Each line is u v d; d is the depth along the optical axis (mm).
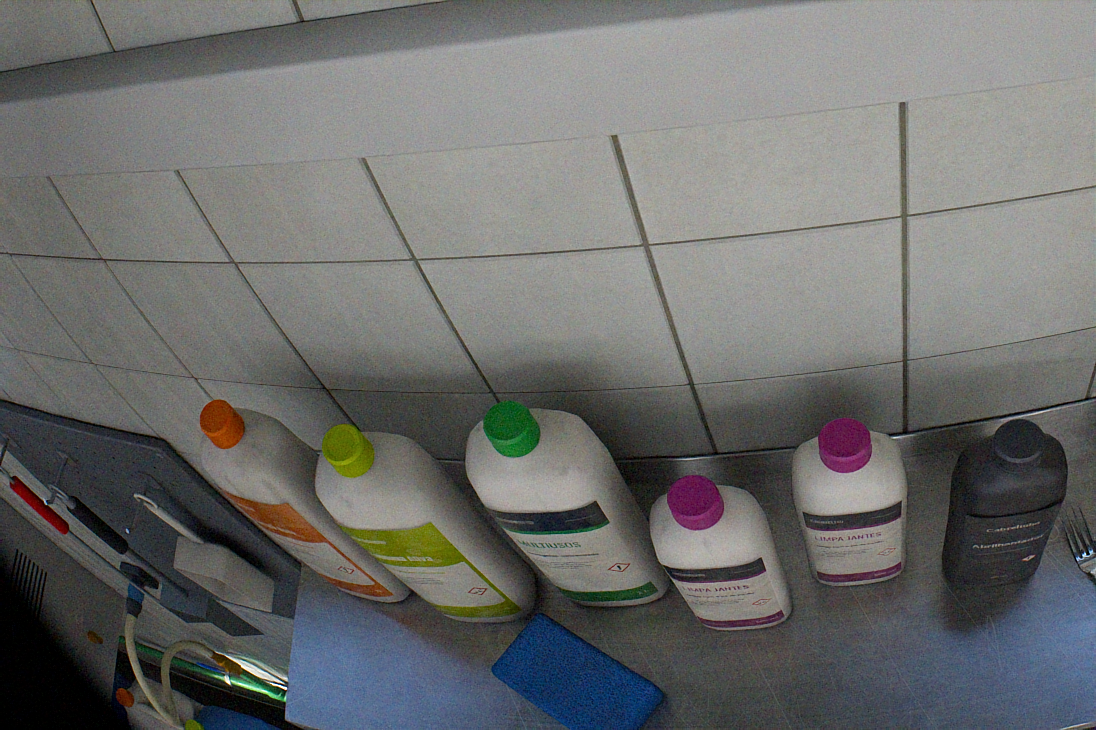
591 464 477
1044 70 416
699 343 572
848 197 506
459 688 505
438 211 485
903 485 511
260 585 761
